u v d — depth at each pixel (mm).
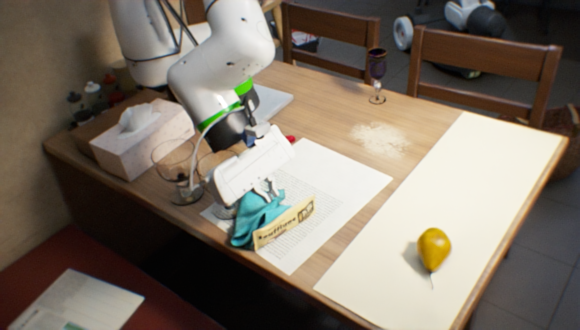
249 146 1034
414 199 1075
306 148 1267
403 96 1410
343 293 905
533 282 1724
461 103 1599
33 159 1443
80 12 1415
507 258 1813
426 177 1127
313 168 1200
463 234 984
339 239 1012
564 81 2680
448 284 897
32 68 1360
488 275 909
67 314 1293
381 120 1329
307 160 1228
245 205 1102
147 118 1293
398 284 908
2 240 1449
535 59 1401
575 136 1942
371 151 1228
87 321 1269
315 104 1429
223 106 946
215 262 1926
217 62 898
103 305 1302
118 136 1257
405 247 974
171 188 1200
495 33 2624
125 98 1507
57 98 1440
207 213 1116
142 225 1853
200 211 1124
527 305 1657
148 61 1226
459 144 1207
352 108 1391
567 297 1666
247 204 1105
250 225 1010
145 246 1899
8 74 1317
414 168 1160
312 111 1401
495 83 2742
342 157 1222
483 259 932
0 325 1300
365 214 1060
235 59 886
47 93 1413
